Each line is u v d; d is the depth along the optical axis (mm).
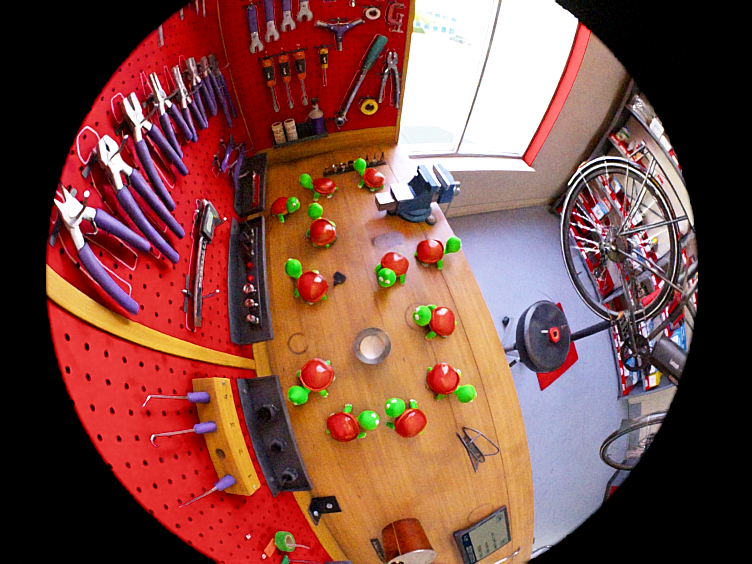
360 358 479
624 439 705
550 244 1784
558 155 1310
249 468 178
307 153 813
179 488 76
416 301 580
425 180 577
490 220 1844
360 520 313
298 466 289
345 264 619
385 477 382
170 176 216
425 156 1309
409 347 529
